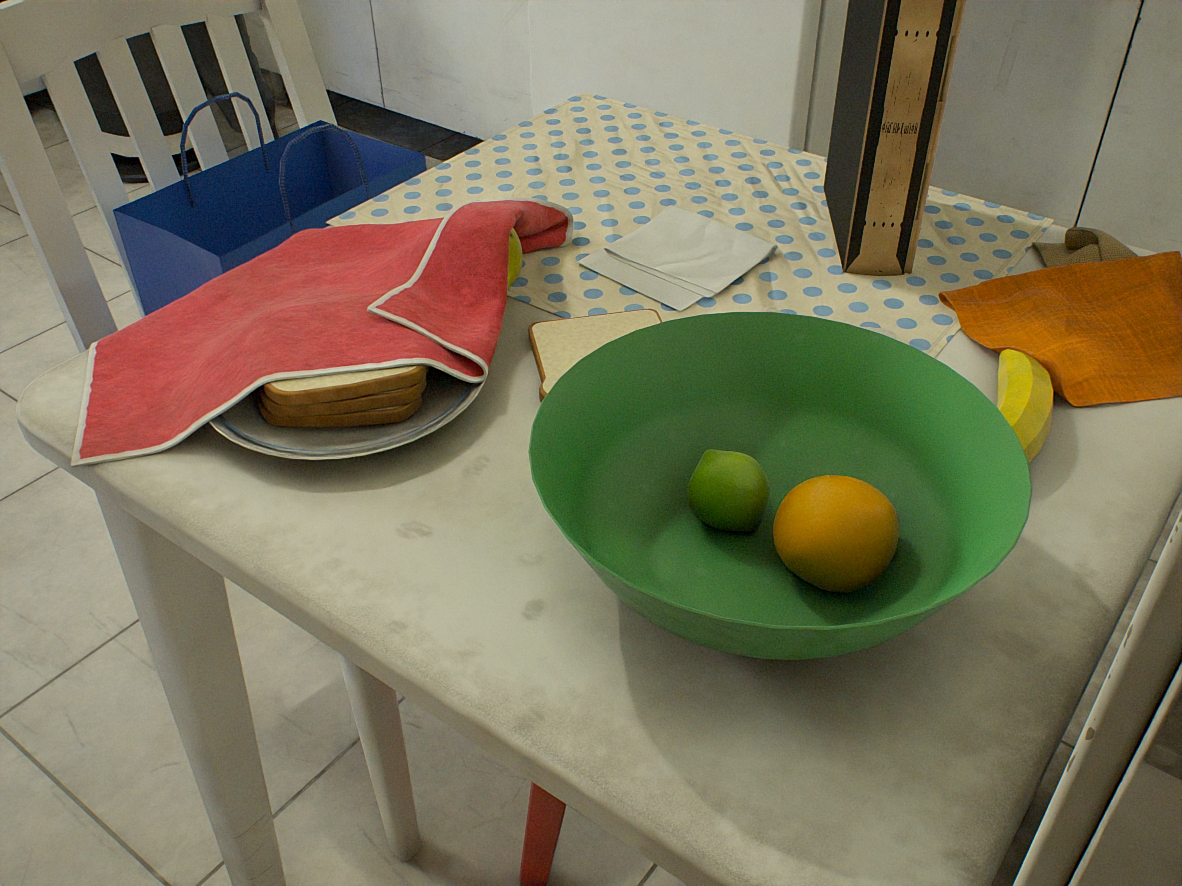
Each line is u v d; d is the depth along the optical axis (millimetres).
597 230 948
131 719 1411
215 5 1175
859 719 545
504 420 739
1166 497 672
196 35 2354
